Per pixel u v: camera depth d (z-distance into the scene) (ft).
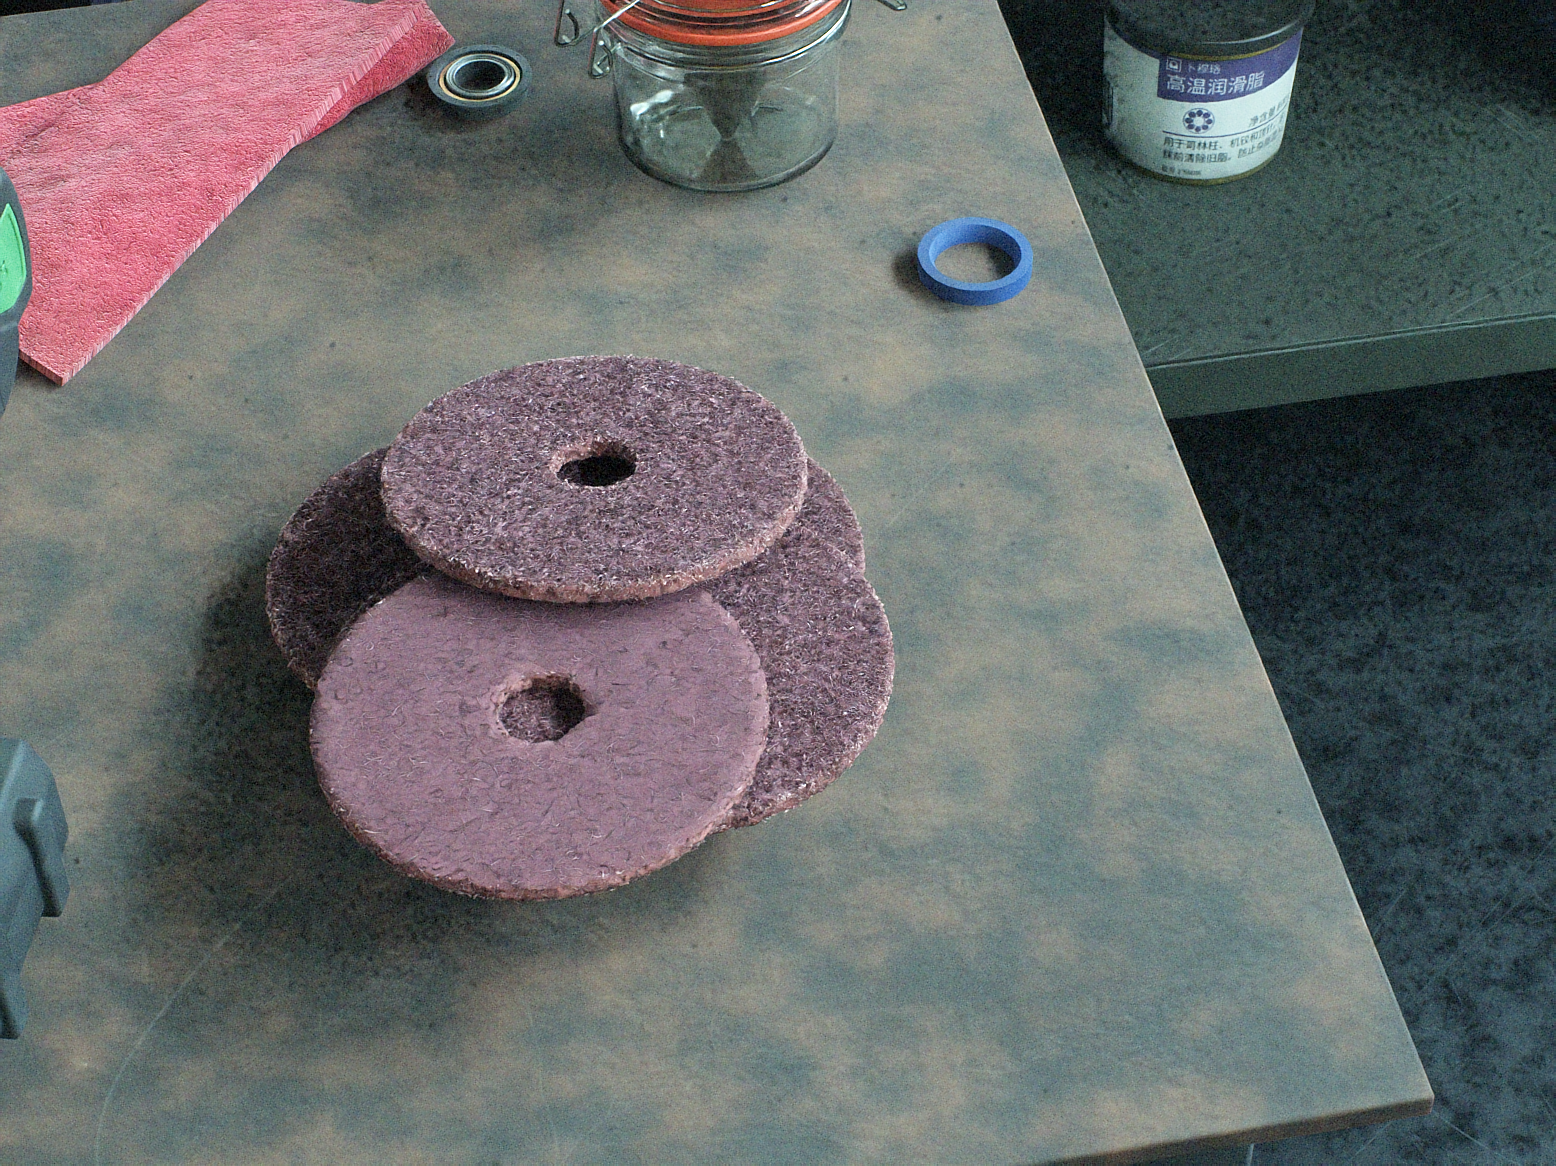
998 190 3.214
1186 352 5.103
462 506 2.679
